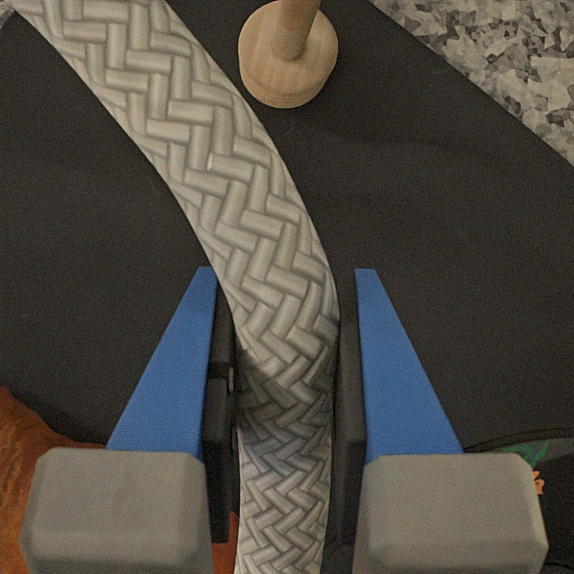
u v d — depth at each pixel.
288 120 0.212
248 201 0.090
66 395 0.214
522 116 0.218
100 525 0.072
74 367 0.214
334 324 0.099
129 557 0.071
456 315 0.217
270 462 0.108
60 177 0.211
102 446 0.204
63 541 0.071
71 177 0.211
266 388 0.100
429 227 0.216
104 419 0.215
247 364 0.100
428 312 0.217
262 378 0.100
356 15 0.212
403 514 0.073
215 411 0.090
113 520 0.072
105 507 0.073
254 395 0.102
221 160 0.088
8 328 0.212
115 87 0.086
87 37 0.083
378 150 0.214
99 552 0.071
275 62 0.185
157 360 0.093
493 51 0.216
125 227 0.212
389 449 0.083
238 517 0.207
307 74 0.186
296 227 0.093
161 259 0.213
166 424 0.085
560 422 0.220
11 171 0.210
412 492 0.075
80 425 0.215
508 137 0.215
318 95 0.212
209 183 0.089
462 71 0.216
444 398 0.218
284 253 0.092
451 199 0.215
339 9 0.211
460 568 0.071
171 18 0.087
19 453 0.188
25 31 0.208
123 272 0.213
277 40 0.170
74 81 0.209
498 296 0.217
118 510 0.073
